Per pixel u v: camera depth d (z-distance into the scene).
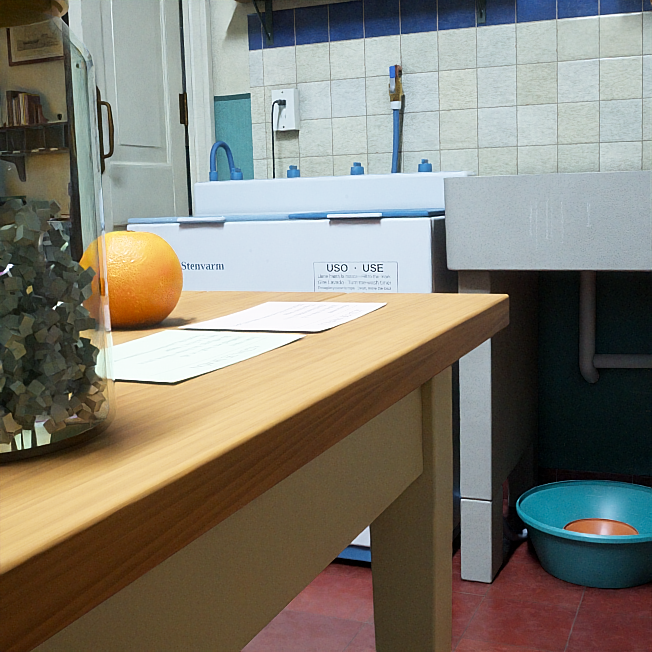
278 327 0.611
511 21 2.310
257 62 2.606
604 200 1.698
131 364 0.493
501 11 2.316
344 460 0.567
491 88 2.355
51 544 0.240
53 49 5.680
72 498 0.272
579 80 2.266
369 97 2.489
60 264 0.335
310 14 2.521
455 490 2.114
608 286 2.315
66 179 5.803
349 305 0.722
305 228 1.976
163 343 0.564
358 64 2.488
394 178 2.207
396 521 0.743
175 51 2.660
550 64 2.288
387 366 0.487
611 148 2.260
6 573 0.224
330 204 2.283
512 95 2.337
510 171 2.368
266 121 2.622
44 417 0.379
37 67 5.766
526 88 2.320
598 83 2.249
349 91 2.510
